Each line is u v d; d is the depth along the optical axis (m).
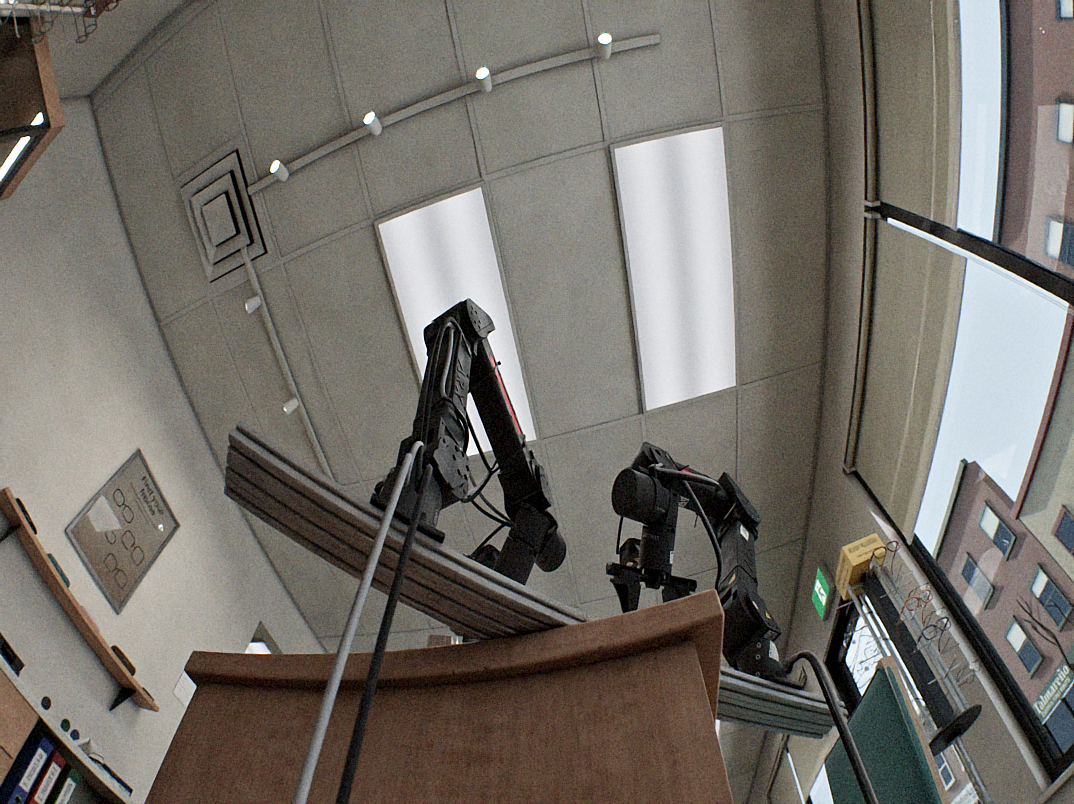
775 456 2.587
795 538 2.878
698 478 0.689
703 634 0.337
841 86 1.646
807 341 2.292
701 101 1.829
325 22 1.633
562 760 0.285
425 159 1.909
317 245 2.030
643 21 1.697
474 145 1.895
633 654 0.341
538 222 2.039
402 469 0.303
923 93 1.193
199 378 2.291
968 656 1.234
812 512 2.734
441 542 0.353
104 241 1.741
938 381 1.423
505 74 1.759
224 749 0.315
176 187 1.844
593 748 0.287
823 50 1.698
